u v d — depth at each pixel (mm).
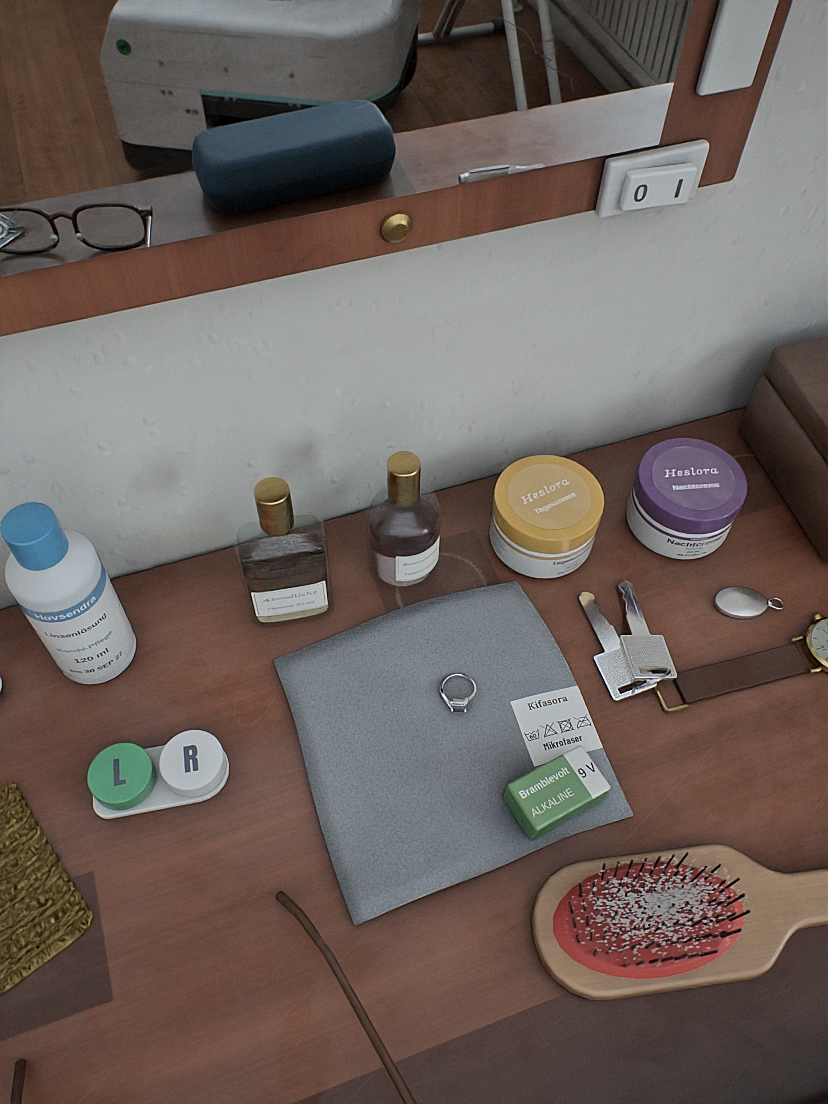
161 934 426
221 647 514
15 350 400
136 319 409
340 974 388
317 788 464
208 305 416
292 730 485
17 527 412
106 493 488
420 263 439
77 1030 402
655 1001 412
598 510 520
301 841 452
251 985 414
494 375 520
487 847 447
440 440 549
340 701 492
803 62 423
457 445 558
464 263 448
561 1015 408
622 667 503
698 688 499
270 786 468
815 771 476
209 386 454
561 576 544
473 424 548
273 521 452
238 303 421
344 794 462
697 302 530
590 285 490
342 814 456
